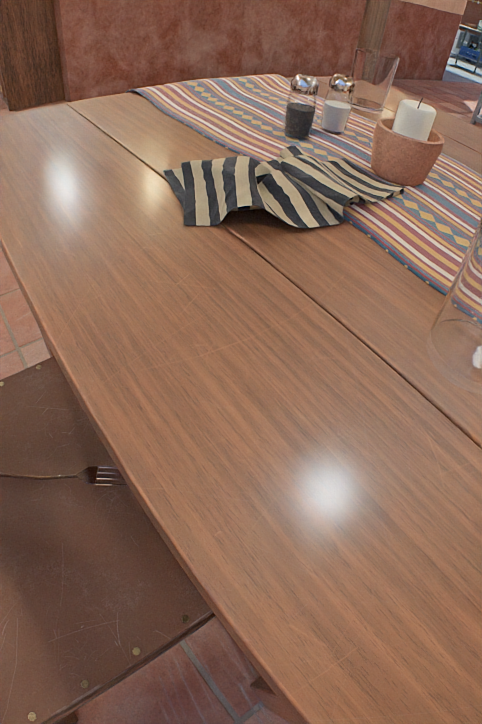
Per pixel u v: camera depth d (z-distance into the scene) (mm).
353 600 166
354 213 390
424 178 452
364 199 379
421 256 353
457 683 143
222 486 197
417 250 359
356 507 197
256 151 468
